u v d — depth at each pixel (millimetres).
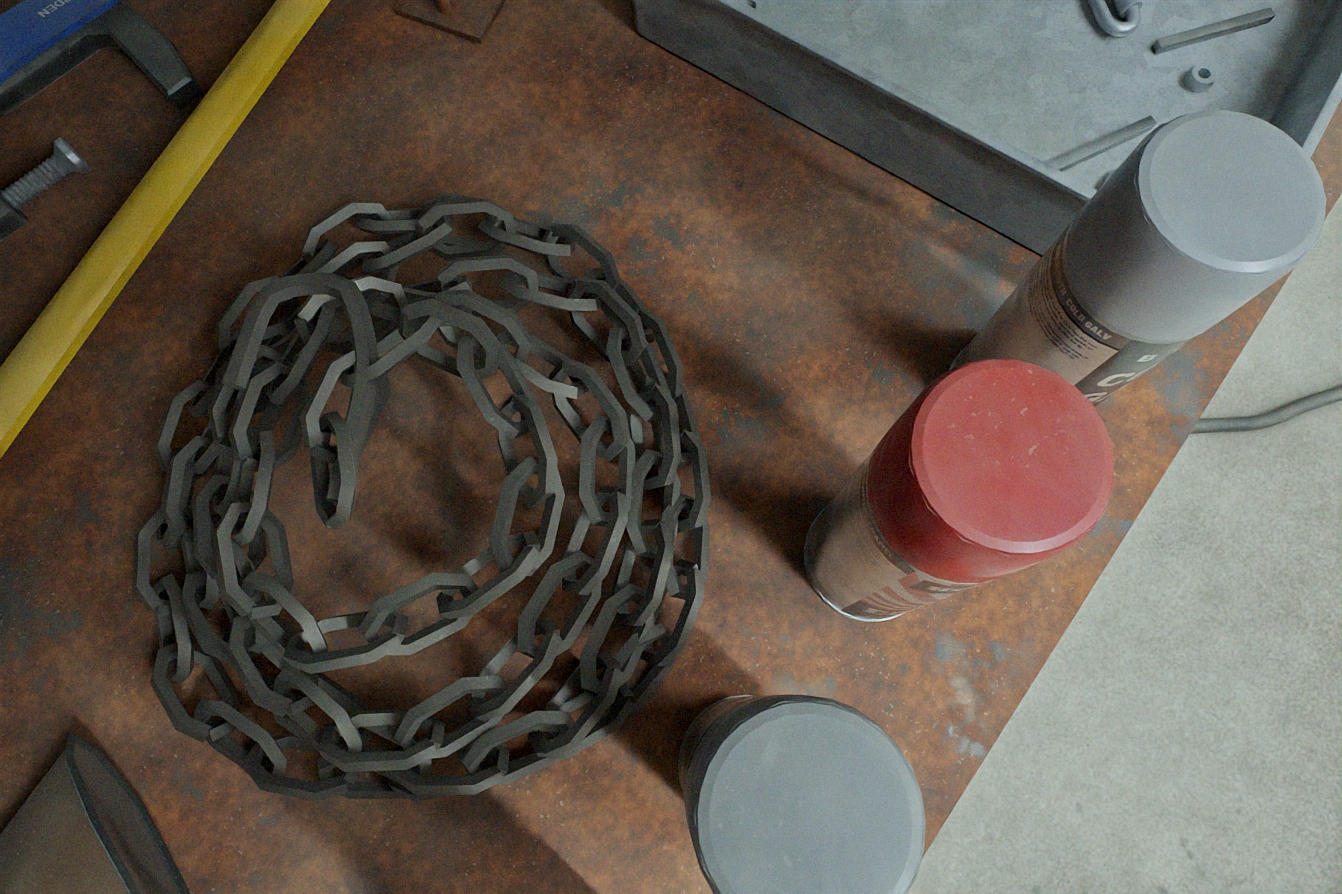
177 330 491
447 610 379
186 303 496
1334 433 729
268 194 514
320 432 394
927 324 490
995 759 661
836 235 505
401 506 463
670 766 428
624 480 422
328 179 517
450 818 422
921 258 501
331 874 415
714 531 459
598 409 477
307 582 453
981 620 446
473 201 470
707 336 489
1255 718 668
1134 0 529
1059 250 344
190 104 531
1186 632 685
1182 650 682
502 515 379
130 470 469
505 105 530
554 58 539
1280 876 638
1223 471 720
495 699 385
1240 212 284
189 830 421
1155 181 288
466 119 528
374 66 538
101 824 391
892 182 515
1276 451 725
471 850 418
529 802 423
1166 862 641
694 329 490
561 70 537
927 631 444
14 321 493
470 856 417
